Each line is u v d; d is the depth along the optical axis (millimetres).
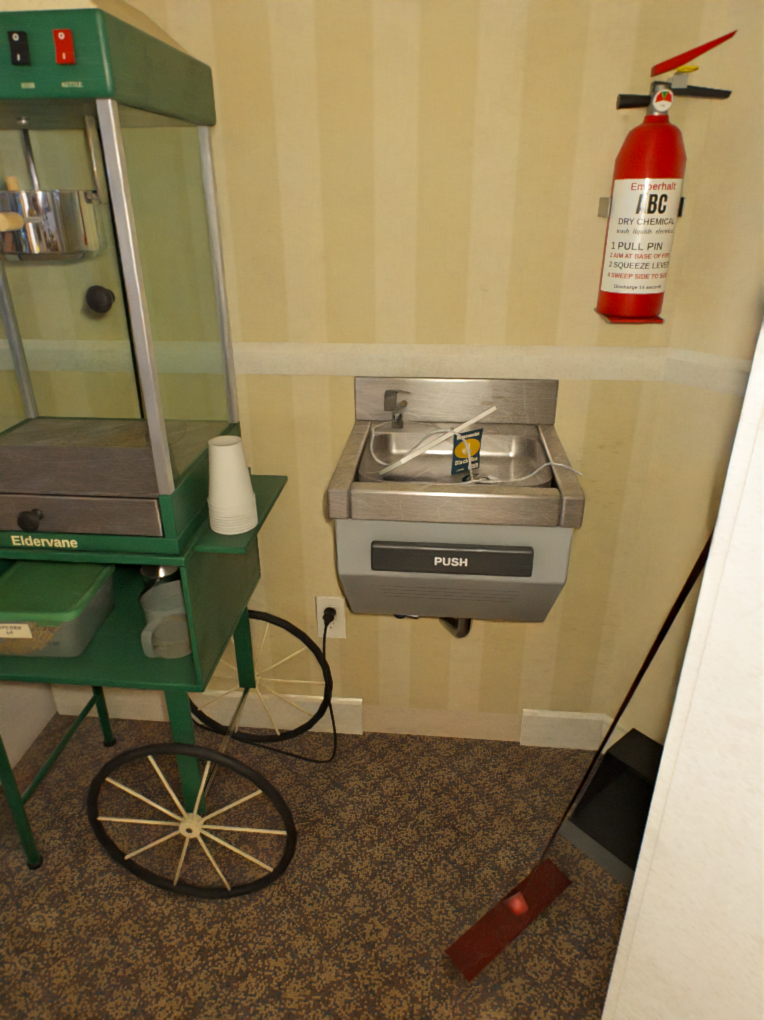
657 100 1017
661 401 1296
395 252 1232
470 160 1157
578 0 1048
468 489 1046
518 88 1105
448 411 1338
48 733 1737
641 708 1541
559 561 1078
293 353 1314
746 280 1121
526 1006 1146
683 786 587
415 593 1196
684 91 1022
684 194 1146
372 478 1207
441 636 1584
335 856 1408
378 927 1271
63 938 1257
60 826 1481
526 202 1176
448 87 1114
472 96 1116
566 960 1214
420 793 1554
